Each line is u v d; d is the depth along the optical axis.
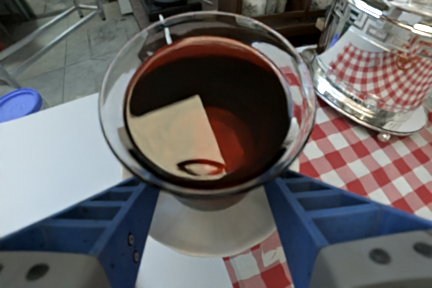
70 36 2.077
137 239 0.079
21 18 2.241
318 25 0.697
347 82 0.334
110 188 0.091
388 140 0.352
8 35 1.955
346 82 0.335
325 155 0.332
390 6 0.233
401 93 0.292
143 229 0.086
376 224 0.066
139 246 0.080
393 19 0.238
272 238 0.264
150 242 0.260
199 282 0.238
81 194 0.289
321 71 0.371
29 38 1.845
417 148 0.344
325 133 0.355
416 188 0.303
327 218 0.064
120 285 0.060
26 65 1.617
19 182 0.293
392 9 0.232
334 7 0.303
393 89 0.293
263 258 0.247
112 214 0.077
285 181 0.091
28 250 0.060
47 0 2.608
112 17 2.278
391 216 0.061
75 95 1.592
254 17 0.725
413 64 0.257
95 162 0.317
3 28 1.903
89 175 0.305
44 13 2.396
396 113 0.322
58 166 0.311
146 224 0.091
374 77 0.297
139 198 0.085
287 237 0.076
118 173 0.309
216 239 0.125
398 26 0.238
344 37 0.301
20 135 0.340
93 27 2.164
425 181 0.309
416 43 0.240
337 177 0.312
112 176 0.306
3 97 1.211
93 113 0.368
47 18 2.322
